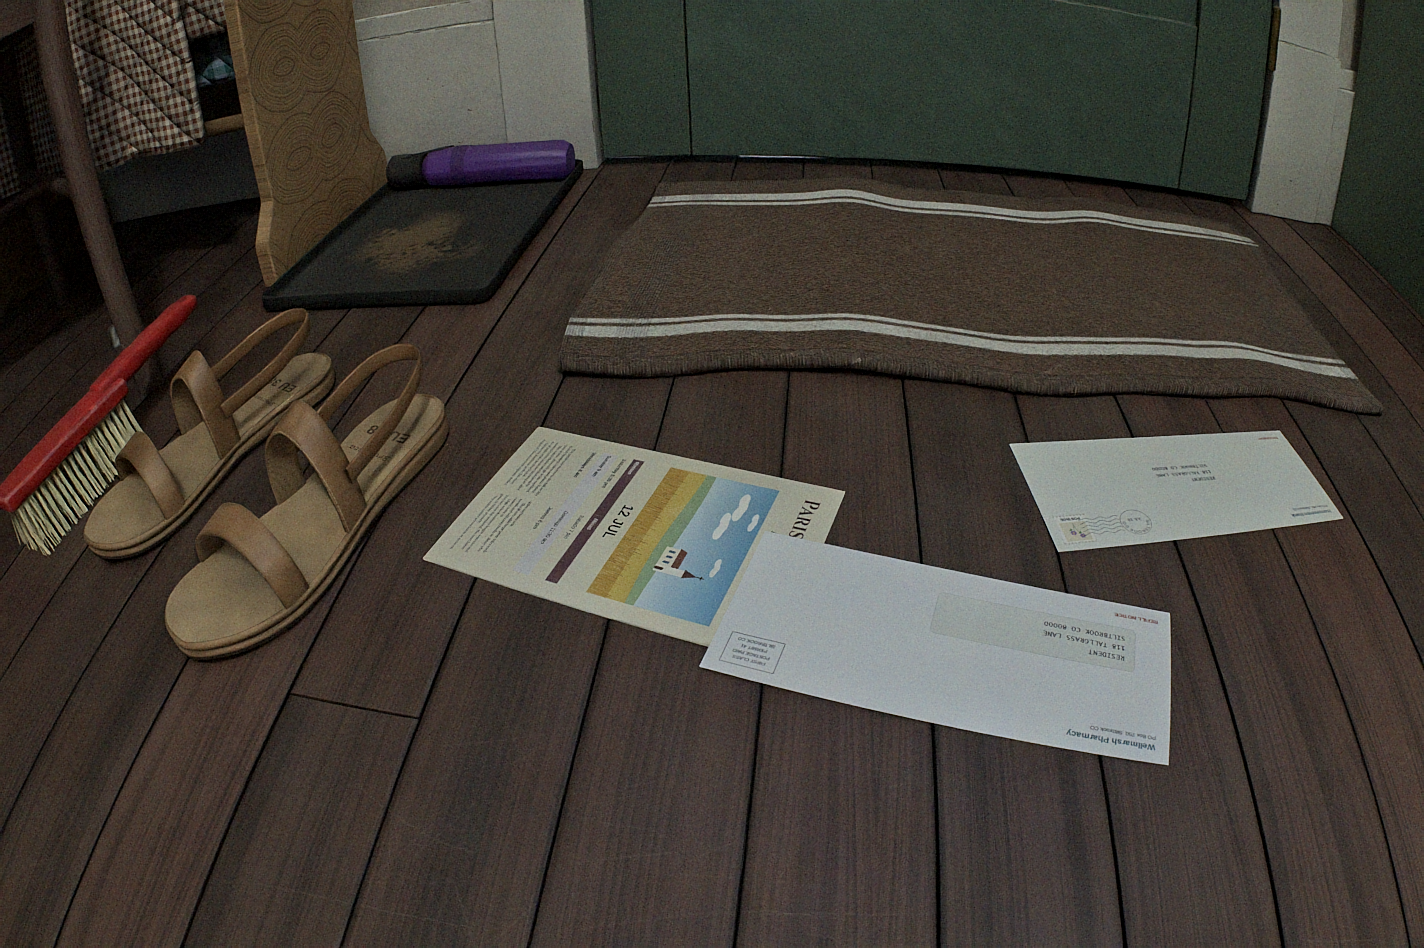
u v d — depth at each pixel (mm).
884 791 361
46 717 371
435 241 866
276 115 765
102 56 668
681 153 1019
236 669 417
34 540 501
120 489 526
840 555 480
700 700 407
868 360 617
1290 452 538
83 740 363
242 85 706
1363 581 430
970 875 322
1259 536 473
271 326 618
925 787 360
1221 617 424
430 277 793
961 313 692
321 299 754
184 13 704
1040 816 341
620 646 436
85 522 518
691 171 1008
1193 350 635
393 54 956
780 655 424
